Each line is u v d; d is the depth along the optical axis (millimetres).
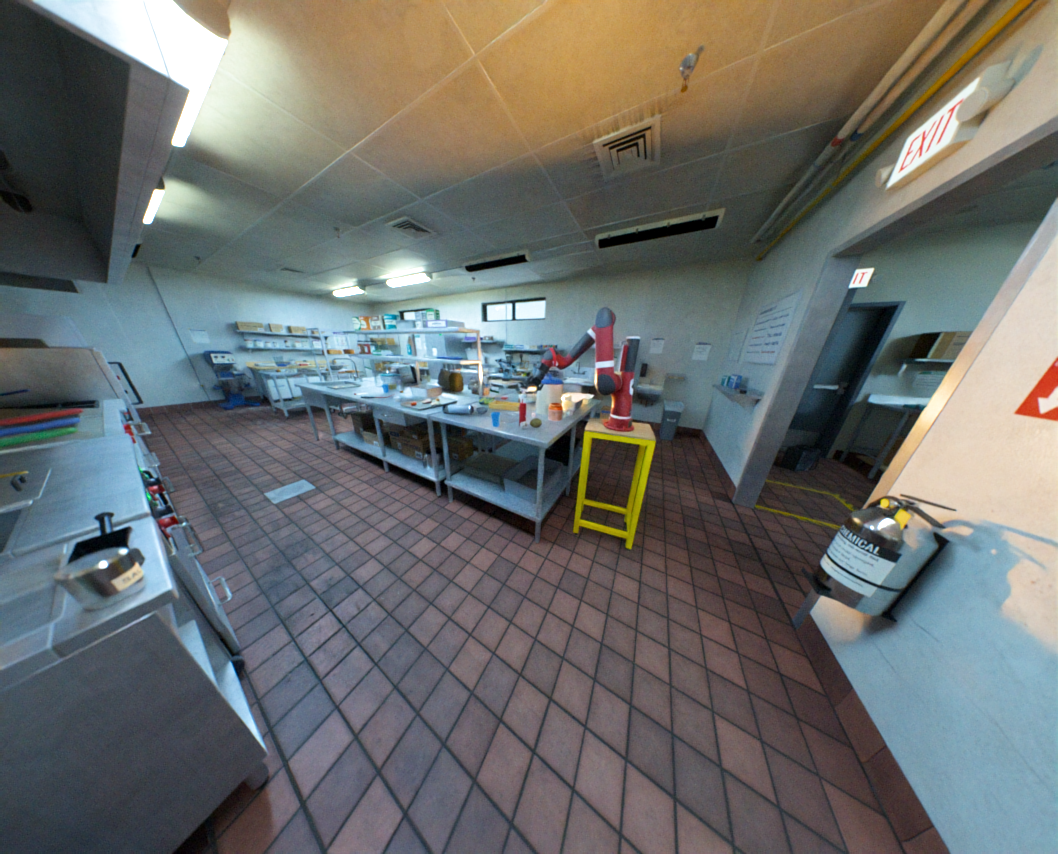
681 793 766
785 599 1387
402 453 2663
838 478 2803
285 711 914
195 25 922
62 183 1712
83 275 2306
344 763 804
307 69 1151
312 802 734
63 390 1898
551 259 3462
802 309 1785
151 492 963
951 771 638
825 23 945
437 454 2247
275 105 1326
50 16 418
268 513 1977
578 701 961
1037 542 579
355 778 777
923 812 670
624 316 4144
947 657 688
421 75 1164
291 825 698
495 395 2751
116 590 477
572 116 1347
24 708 401
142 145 690
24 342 1790
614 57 1073
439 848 671
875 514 803
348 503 2129
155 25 489
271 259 3768
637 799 753
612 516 2051
